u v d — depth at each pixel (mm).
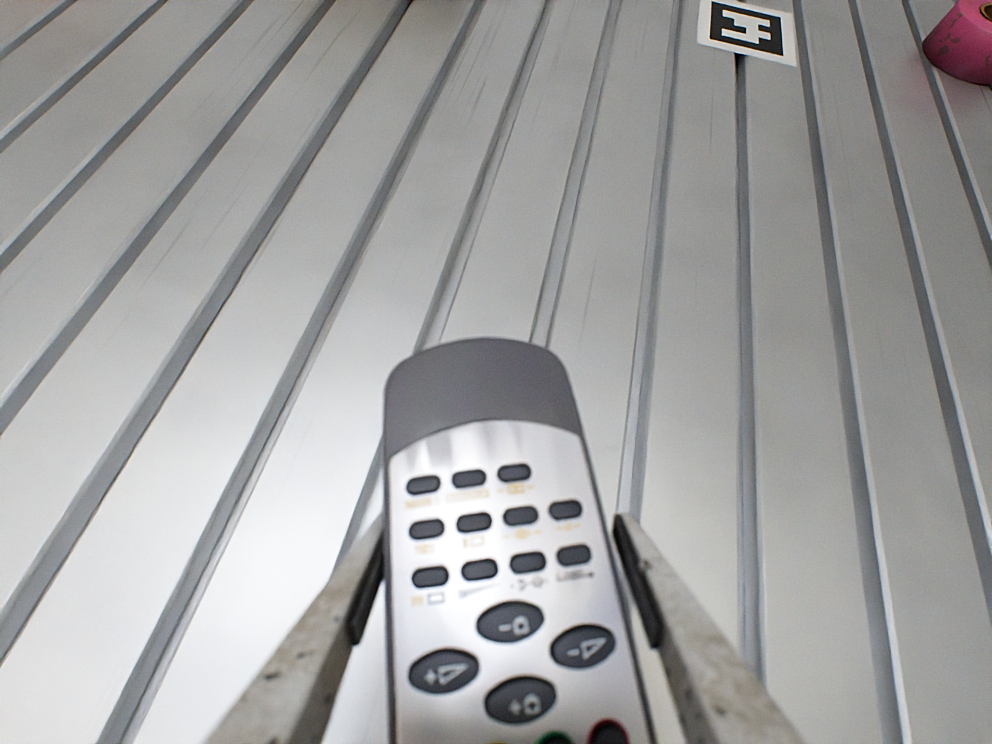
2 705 133
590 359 202
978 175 285
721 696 64
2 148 232
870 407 204
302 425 178
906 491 188
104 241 207
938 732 151
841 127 294
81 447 167
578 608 93
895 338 222
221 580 152
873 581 175
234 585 152
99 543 154
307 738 65
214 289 203
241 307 198
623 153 265
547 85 287
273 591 152
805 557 172
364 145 249
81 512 163
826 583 169
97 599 147
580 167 274
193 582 158
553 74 293
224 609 149
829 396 204
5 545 151
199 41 277
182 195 232
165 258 206
